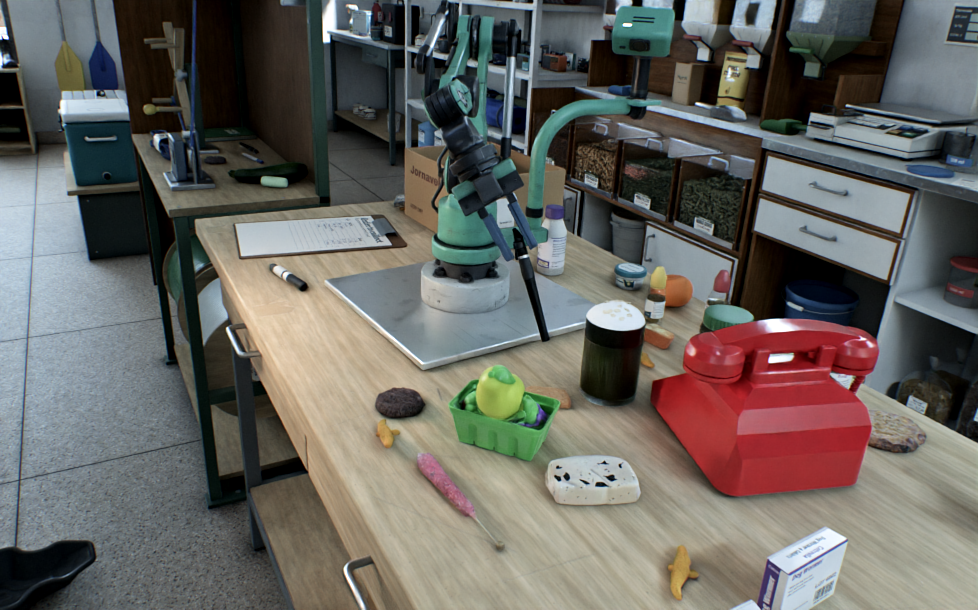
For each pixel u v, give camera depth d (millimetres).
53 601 1712
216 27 2461
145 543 1898
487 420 819
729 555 707
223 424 2290
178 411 2471
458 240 1143
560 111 1228
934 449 892
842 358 799
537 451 851
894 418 934
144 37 2373
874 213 2292
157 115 2474
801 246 2548
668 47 1176
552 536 720
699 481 812
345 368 1011
